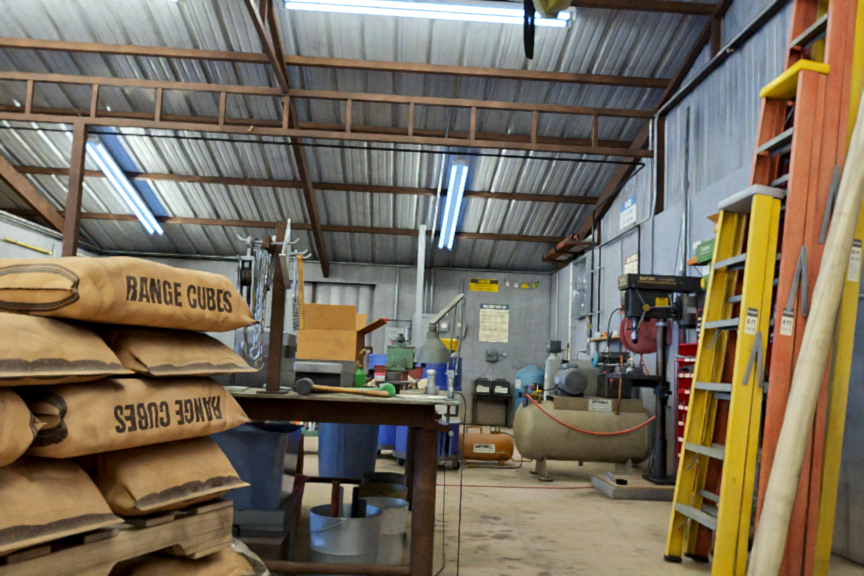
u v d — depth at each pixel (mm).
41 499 1401
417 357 2480
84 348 1474
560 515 4601
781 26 4907
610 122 7539
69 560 1438
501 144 6947
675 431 5971
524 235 10275
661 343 5656
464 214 9707
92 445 1458
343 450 5542
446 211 9212
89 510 1484
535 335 11453
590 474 6476
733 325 3466
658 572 3382
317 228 9626
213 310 1805
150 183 9142
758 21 5092
